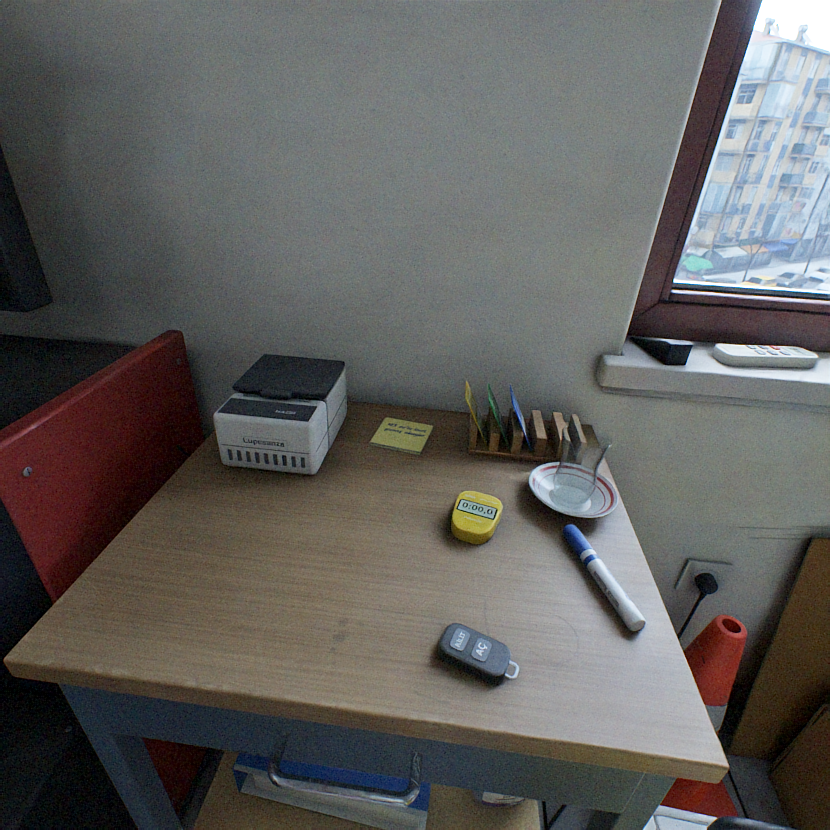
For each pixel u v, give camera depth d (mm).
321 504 578
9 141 701
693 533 905
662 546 929
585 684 399
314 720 384
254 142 664
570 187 646
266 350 820
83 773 607
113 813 677
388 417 757
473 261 708
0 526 463
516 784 420
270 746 438
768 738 1010
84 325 838
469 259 707
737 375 706
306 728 415
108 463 596
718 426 792
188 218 726
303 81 622
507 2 560
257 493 590
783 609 973
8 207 524
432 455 679
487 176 651
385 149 649
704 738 367
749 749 1025
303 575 484
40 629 419
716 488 851
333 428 680
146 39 619
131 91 651
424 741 403
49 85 659
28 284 557
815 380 700
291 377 659
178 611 441
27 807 528
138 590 459
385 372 815
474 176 653
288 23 594
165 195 713
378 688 388
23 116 682
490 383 802
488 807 721
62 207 740
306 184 683
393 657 412
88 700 435
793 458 805
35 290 566
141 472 663
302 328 792
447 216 682
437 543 531
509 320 745
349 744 420
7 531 471
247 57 616
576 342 750
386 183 670
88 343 741
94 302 814
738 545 907
